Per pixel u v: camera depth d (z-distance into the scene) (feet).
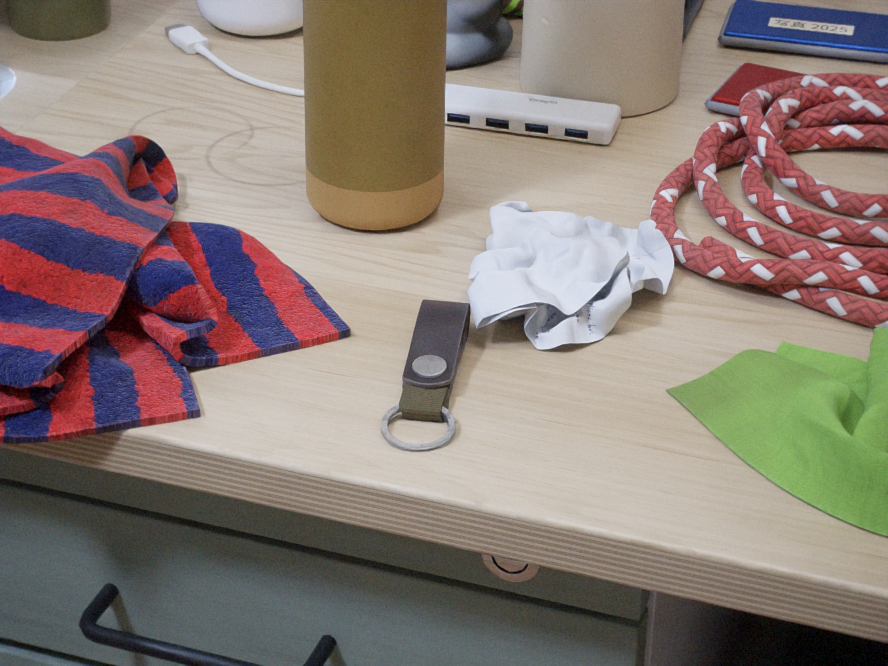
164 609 3.284
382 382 3.102
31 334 3.035
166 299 3.127
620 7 3.792
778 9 4.287
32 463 3.231
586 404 3.059
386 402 3.055
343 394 3.072
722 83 3.988
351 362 3.149
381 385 3.095
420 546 3.056
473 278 3.243
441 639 3.126
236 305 3.248
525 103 3.851
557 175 3.697
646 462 2.934
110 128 3.831
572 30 3.829
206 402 3.047
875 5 4.402
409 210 3.481
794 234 3.522
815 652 3.800
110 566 3.279
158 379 3.065
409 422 3.011
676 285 3.366
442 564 3.058
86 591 3.322
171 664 3.336
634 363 3.159
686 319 3.274
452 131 3.844
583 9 3.802
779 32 4.184
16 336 3.030
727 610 3.812
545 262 3.296
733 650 3.998
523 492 2.866
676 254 3.406
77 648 3.389
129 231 3.182
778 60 4.147
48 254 3.128
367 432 2.987
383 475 2.896
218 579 3.217
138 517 3.213
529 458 2.937
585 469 2.916
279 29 4.173
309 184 3.518
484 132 3.843
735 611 3.922
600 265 3.271
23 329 3.052
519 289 3.172
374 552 3.090
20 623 3.405
